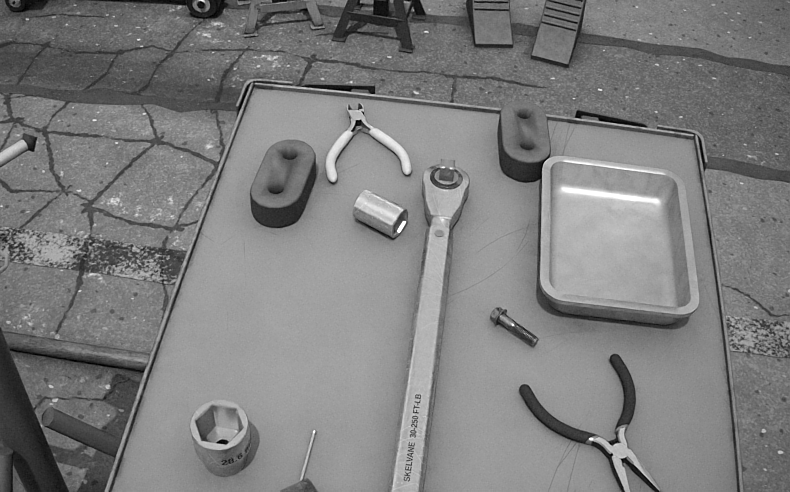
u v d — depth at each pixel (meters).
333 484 0.665
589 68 2.381
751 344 1.778
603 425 0.702
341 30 2.419
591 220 0.849
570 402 0.717
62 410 1.645
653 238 0.836
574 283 0.797
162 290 1.845
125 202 2.010
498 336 0.759
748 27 2.567
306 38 2.436
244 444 0.646
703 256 0.824
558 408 0.713
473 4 2.447
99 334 1.766
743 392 1.701
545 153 0.872
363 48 2.409
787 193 2.084
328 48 2.406
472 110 0.954
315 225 0.839
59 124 2.188
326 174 0.885
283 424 0.699
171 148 2.131
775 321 1.820
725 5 2.642
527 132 0.892
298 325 0.763
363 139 0.920
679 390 0.725
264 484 0.664
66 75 2.322
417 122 0.939
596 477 0.671
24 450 1.220
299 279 0.796
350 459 0.680
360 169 0.890
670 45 2.472
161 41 2.422
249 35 2.435
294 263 0.808
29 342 1.704
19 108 2.231
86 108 2.229
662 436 0.695
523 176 0.877
